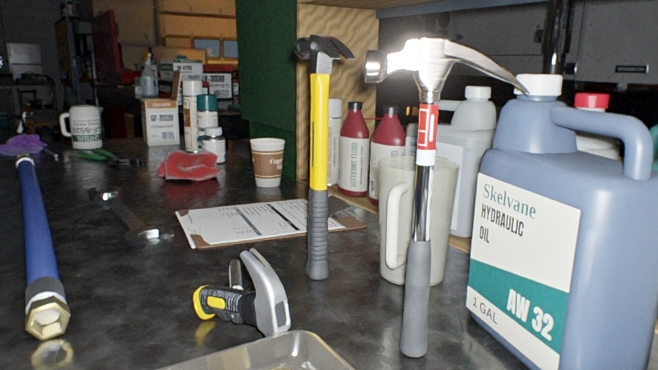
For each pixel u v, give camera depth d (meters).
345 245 0.845
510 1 1.067
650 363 0.522
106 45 5.161
